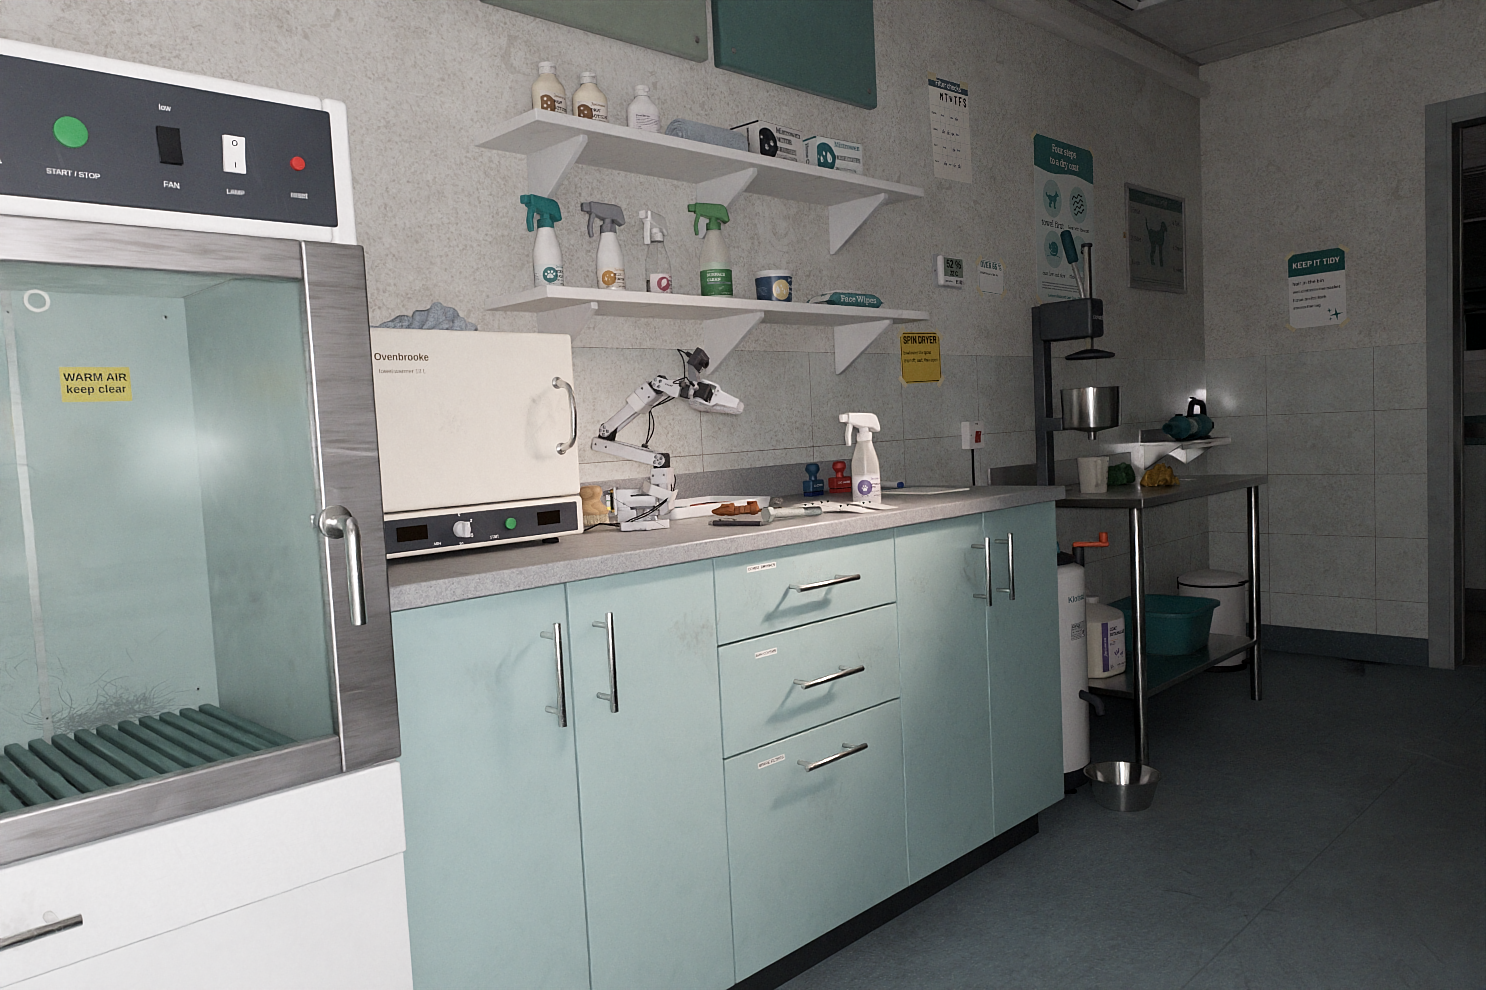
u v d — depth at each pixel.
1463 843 2.499
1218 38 4.215
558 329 2.152
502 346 1.702
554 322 2.159
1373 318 4.158
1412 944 2.053
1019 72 3.524
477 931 1.476
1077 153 3.804
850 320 2.713
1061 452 3.753
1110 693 3.193
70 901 1.051
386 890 1.306
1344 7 3.948
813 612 1.966
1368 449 4.209
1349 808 2.747
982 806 2.378
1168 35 4.151
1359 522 4.253
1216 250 4.555
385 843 1.283
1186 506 4.510
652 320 2.425
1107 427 3.275
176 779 1.112
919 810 2.209
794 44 2.697
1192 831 2.650
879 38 2.997
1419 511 4.103
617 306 2.163
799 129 2.766
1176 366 4.421
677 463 2.484
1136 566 3.094
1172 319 4.388
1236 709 3.684
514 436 1.720
